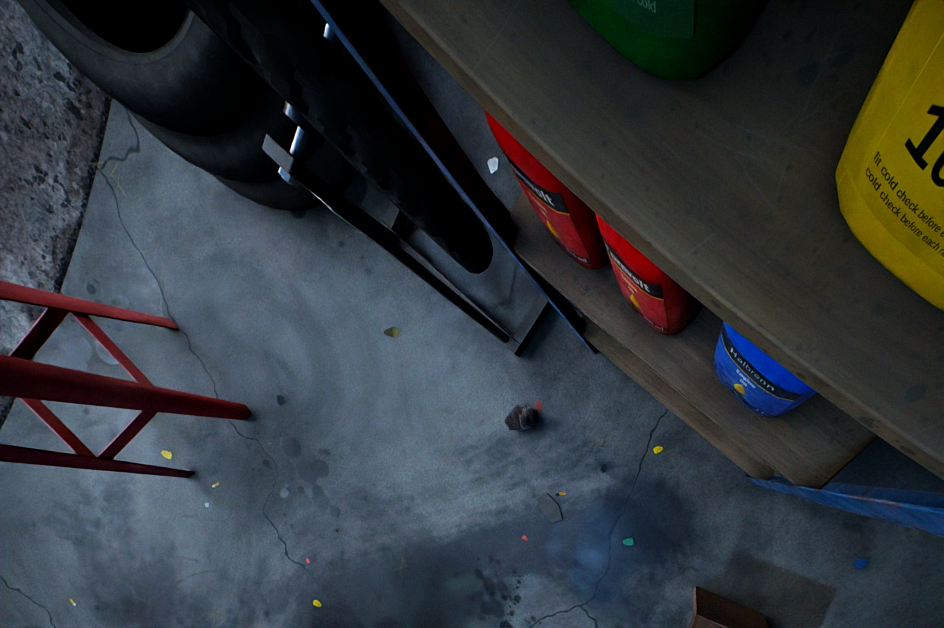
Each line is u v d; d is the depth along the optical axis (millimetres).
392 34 1076
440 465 1209
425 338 1164
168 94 959
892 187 146
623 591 1121
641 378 896
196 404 1231
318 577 1375
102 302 1399
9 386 1015
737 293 189
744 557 1029
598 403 1067
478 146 1059
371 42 365
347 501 1307
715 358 481
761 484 827
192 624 1521
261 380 1315
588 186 199
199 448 1408
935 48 119
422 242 1127
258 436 1349
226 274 1286
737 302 189
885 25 169
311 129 684
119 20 1116
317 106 506
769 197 182
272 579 1419
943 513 223
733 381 464
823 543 982
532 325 1052
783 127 179
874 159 147
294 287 1241
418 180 575
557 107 198
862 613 983
